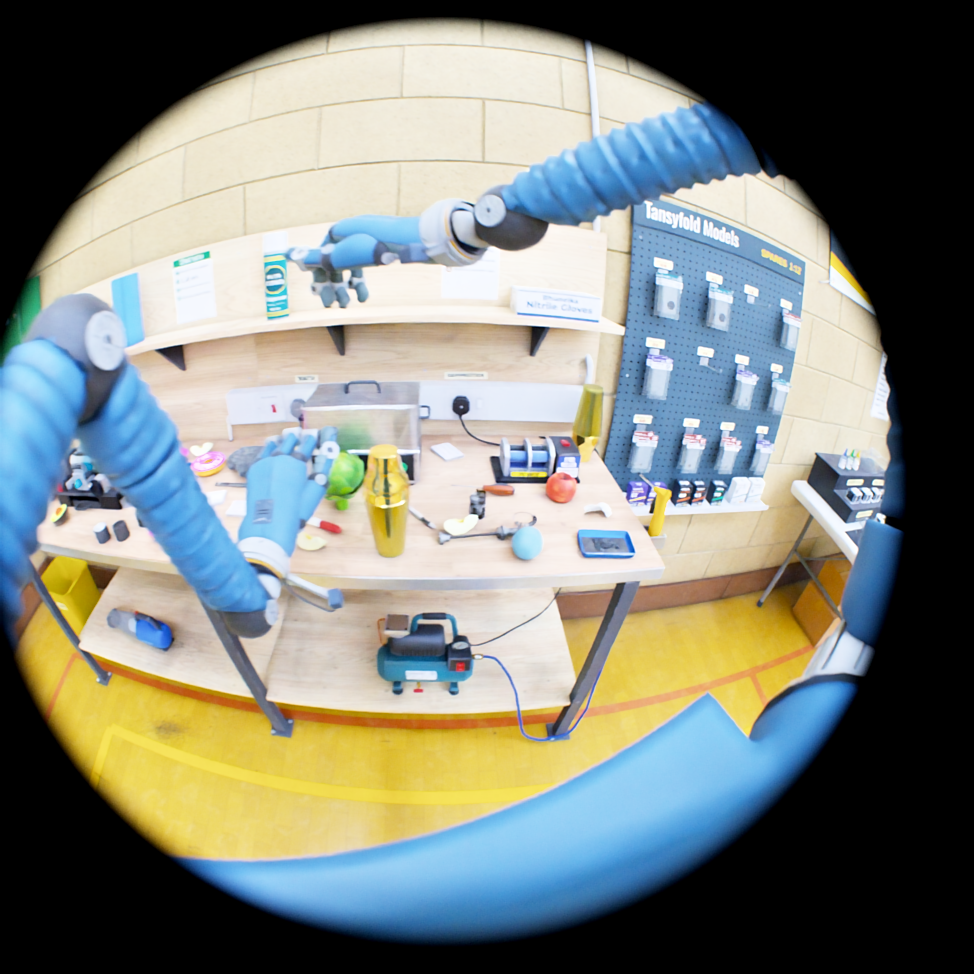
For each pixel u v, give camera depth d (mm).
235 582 446
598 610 1724
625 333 1114
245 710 1295
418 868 108
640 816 120
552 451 1043
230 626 494
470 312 980
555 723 1261
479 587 789
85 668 1245
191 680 1123
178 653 1208
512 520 925
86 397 216
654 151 229
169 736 1109
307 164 864
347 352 1149
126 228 870
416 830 959
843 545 976
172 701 1252
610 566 792
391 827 964
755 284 985
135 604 1367
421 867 109
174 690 1299
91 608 1364
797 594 1695
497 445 1220
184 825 802
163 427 320
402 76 720
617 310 1103
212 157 801
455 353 1159
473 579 778
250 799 976
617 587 897
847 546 952
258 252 976
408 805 1041
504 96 760
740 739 140
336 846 879
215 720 1228
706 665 1439
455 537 855
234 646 968
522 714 1354
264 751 1158
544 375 1193
